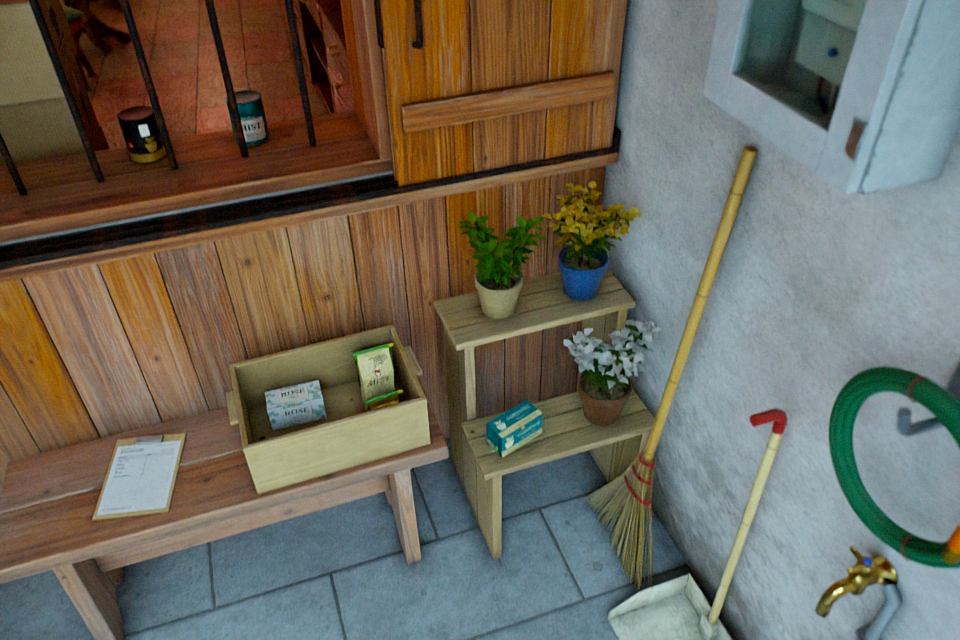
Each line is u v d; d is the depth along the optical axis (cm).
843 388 115.9
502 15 154.6
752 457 159.2
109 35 511.6
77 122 156.5
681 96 154.1
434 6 148.9
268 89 452.8
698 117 150.1
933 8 83.2
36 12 142.4
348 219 177.8
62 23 188.7
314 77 436.0
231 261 173.9
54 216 154.8
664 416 173.4
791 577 155.5
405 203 172.7
